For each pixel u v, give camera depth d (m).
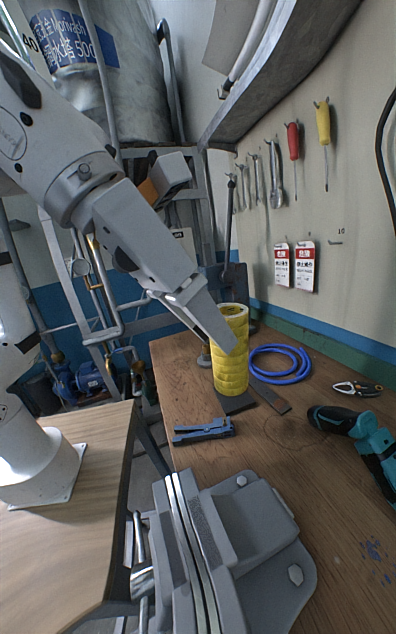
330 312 0.514
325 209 0.433
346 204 0.380
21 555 0.182
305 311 0.604
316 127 0.363
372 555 0.159
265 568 0.161
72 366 1.788
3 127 0.083
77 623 0.148
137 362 1.346
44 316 1.550
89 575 0.163
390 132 0.246
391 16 0.219
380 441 0.211
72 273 0.971
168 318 1.090
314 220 0.473
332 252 0.455
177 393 0.511
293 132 0.393
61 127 0.095
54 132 0.093
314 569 0.152
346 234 0.405
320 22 0.243
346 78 0.267
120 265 0.148
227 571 0.112
